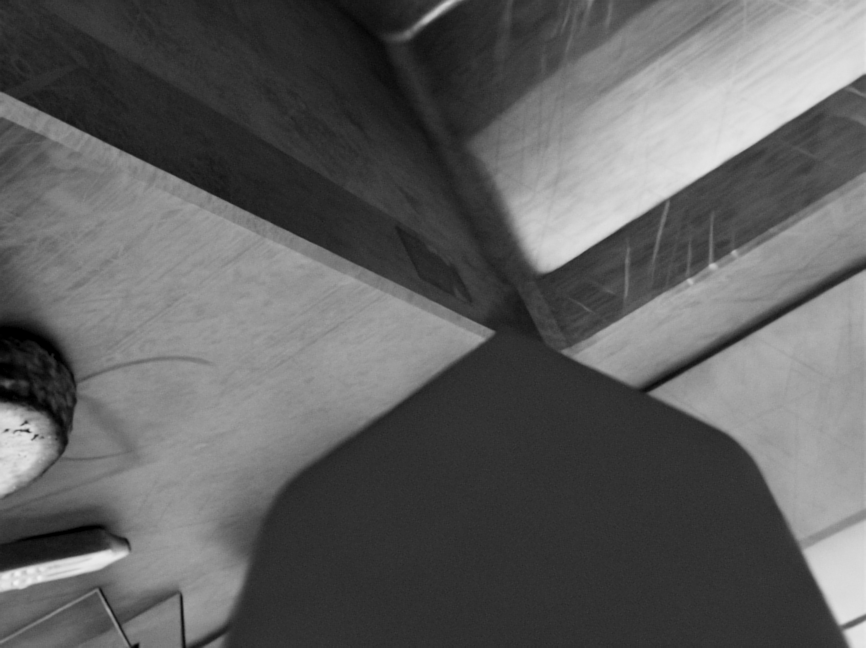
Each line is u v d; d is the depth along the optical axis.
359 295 0.311
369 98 0.436
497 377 0.050
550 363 0.054
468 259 0.428
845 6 0.422
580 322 0.446
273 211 0.268
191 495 0.405
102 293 0.253
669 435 0.050
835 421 0.491
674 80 0.451
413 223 0.385
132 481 0.368
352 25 0.488
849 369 0.493
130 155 0.217
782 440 0.501
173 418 0.335
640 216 0.444
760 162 0.423
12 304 0.242
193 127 0.253
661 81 0.454
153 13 0.278
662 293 0.432
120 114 0.223
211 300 0.278
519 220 0.474
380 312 0.328
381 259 0.322
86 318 0.260
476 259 0.440
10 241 0.221
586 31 0.478
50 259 0.232
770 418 0.506
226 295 0.279
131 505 0.388
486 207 0.480
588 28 0.478
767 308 0.504
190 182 0.234
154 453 0.353
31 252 0.227
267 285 0.283
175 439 0.350
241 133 0.279
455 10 0.516
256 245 0.263
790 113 0.424
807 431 0.496
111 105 0.222
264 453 0.397
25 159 0.201
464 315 0.368
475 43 0.506
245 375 0.328
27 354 0.247
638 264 0.439
